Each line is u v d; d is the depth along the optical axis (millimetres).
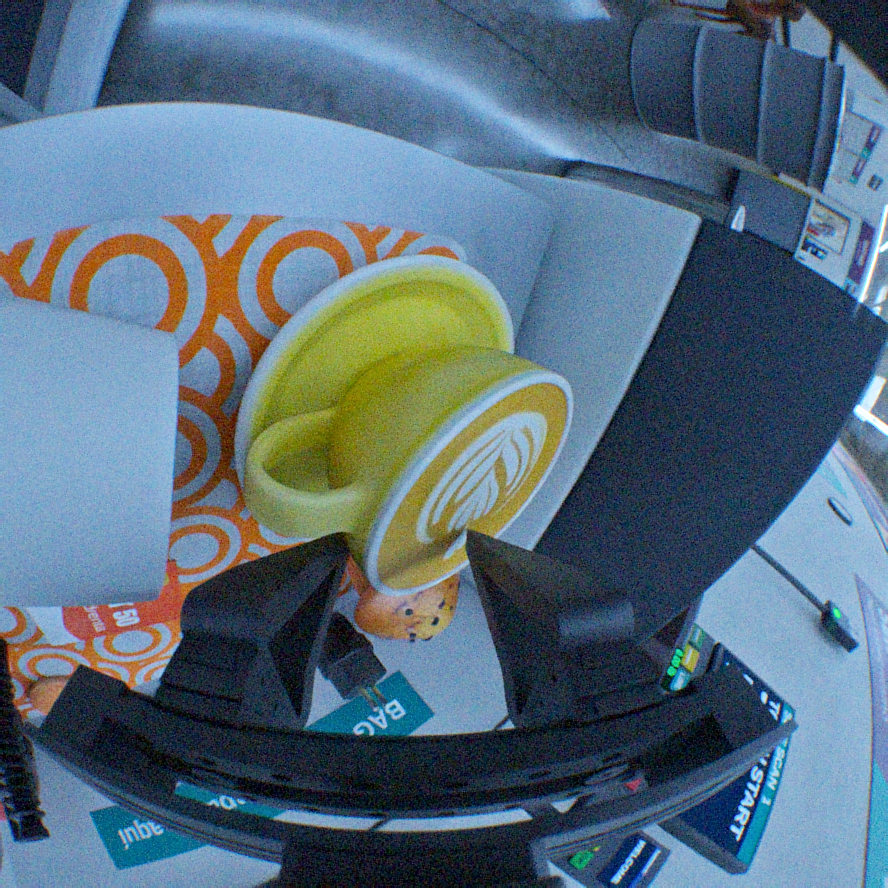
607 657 62
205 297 93
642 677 56
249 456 91
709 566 174
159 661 165
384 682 255
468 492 122
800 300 107
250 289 102
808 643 702
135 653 147
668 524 191
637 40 648
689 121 819
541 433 136
